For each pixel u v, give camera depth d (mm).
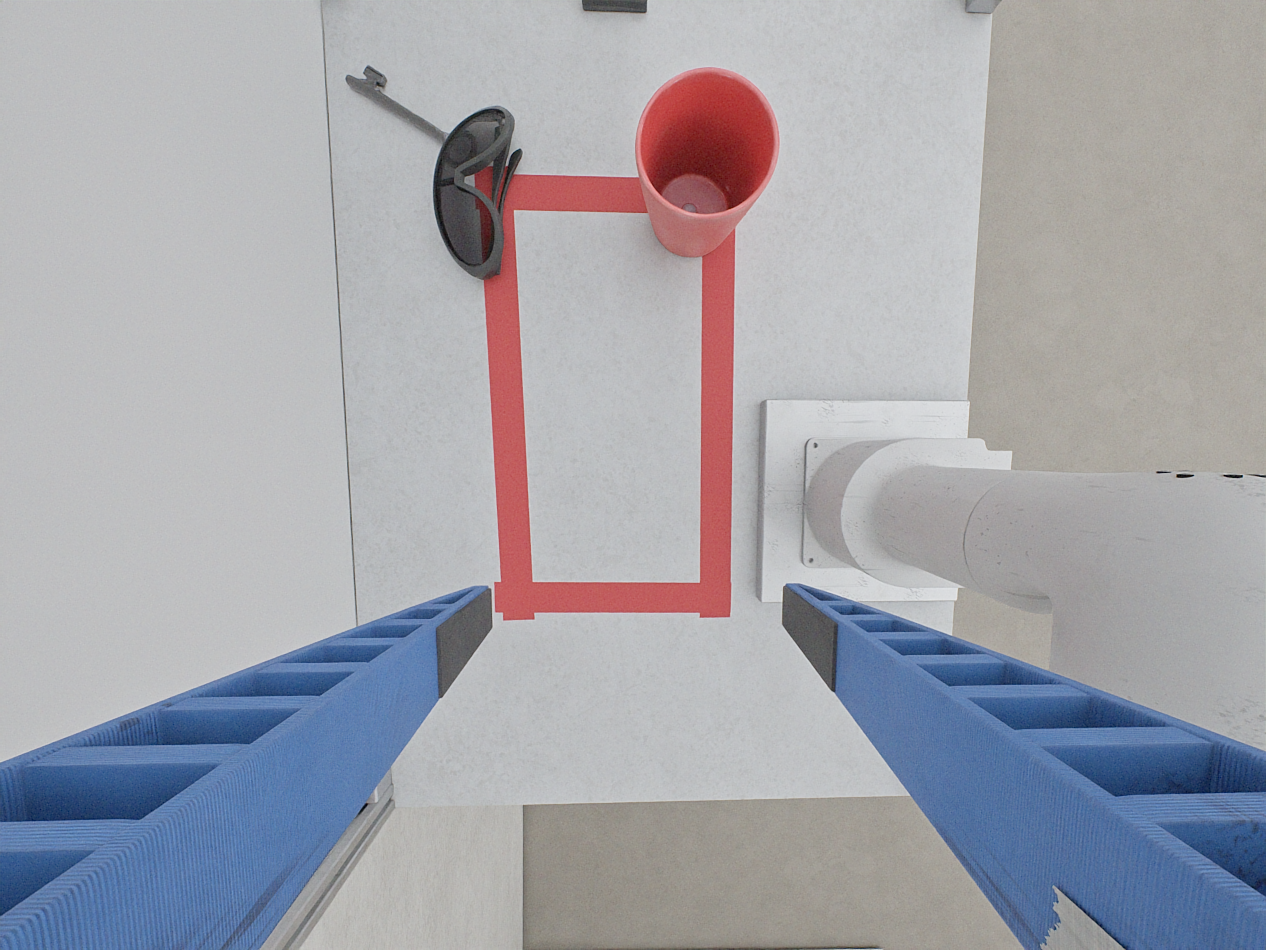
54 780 50
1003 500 220
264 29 319
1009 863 54
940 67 396
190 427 265
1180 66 1267
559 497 419
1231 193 1303
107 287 224
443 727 435
